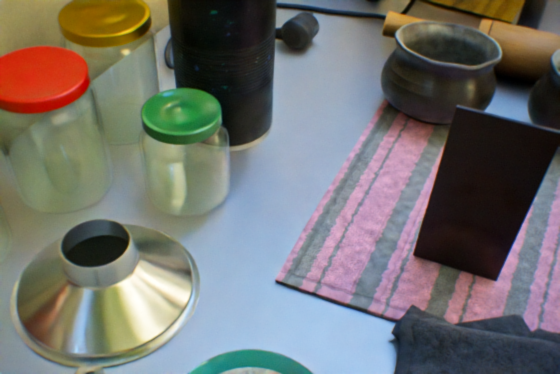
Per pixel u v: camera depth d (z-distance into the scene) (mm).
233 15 586
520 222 526
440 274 585
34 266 566
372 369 521
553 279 584
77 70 568
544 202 652
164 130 564
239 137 689
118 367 516
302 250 600
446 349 501
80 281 519
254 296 568
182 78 654
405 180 669
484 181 512
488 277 580
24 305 540
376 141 712
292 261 591
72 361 516
